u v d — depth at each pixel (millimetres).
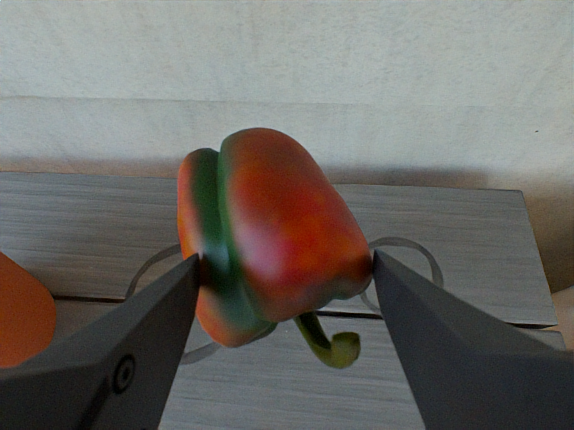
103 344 75
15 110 356
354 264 116
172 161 411
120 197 364
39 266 332
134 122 359
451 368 79
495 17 235
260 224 116
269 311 114
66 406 61
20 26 265
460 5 230
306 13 241
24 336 263
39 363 69
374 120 334
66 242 343
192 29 256
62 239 344
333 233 116
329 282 112
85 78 302
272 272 111
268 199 118
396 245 328
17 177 380
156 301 91
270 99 307
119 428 77
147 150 397
